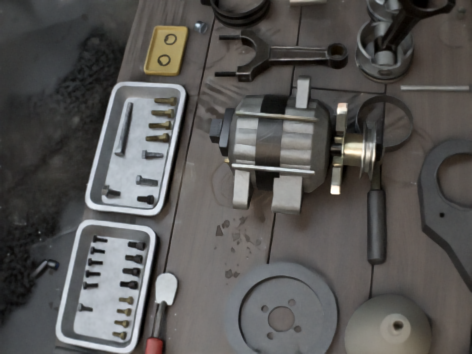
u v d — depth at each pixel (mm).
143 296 769
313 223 797
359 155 745
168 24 953
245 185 748
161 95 896
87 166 1883
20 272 1780
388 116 839
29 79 2049
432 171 767
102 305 793
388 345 653
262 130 726
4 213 1864
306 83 737
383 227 761
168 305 783
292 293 762
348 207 798
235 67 904
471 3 894
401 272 756
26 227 1834
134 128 888
